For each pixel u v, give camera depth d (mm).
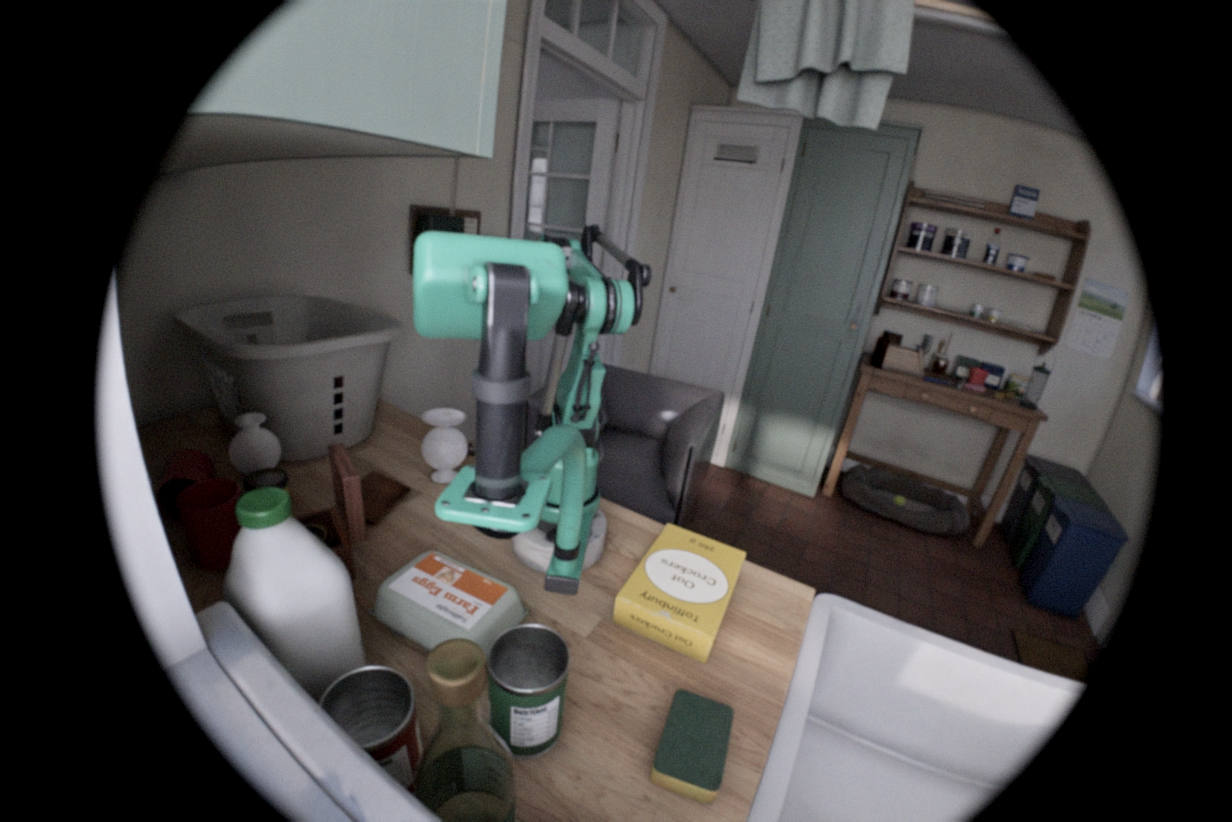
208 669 240
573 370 566
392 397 1418
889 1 782
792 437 2809
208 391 945
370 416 923
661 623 558
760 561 2188
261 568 323
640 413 2164
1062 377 2468
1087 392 2411
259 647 267
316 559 354
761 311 2772
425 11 301
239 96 221
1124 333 2223
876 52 828
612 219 2379
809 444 2770
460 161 1369
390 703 385
